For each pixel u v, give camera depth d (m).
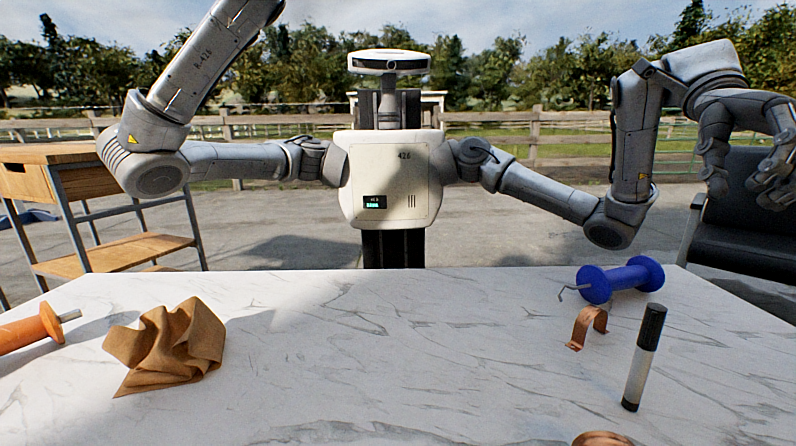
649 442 0.315
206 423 0.342
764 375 0.395
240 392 0.381
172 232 3.299
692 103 0.404
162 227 3.470
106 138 0.479
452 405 0.360
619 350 0.443
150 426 0.338
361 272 0.690
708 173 0.338
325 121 5.035
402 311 0.544
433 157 0.851
